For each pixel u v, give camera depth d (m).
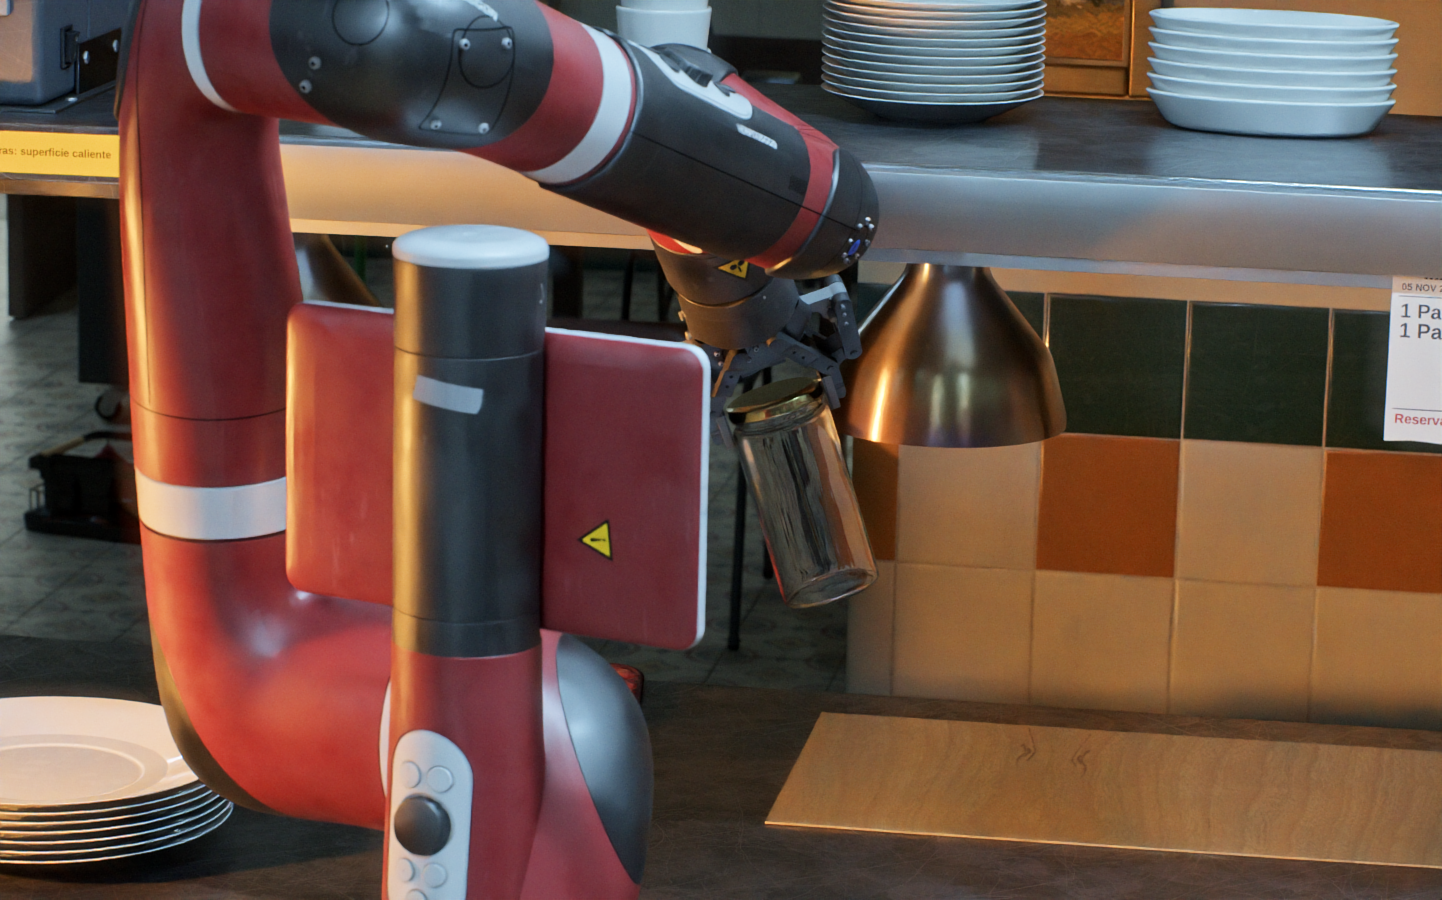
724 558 7.566
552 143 2.219
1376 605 4.379
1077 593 4.430
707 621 7.129
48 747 3.026
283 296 2.304
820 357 2.753
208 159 2.262
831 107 2.982
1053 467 4.406
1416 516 4.353
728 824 3.046
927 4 2.858
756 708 3.348
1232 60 2.877
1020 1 2.944
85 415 8.632
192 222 2.265
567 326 7.263
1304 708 4.416
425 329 2.162
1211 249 2.694
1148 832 3.041
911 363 2.875
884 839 3.020
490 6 2.151
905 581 4.459
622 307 8.141
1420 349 2.695
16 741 3.032
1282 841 3.025
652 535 2.187
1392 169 2.761
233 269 2.278
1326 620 4.392
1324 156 2.811
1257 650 4.411
